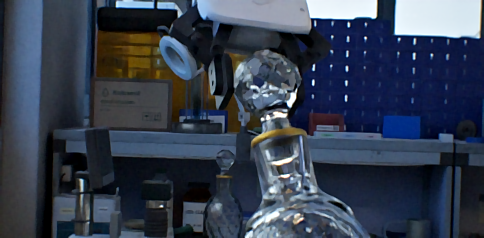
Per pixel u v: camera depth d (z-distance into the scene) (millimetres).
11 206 3510
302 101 1015
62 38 3868
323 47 1057
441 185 3684
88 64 5365
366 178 3945
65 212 3439
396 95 4016
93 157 1931
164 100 3718
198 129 3615
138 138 3600
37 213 3525
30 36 3500
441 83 4015
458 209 3588
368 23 4016
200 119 3662
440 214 3684
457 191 3587
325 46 1058
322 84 4020
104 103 3708
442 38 4012
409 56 4015
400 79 4016
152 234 2000
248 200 3953
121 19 4016
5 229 3512
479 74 4012
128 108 3712
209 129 3627
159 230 2001
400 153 3588
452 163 3582
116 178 3960
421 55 4013
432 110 4016
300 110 4025
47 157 3663
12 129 3506
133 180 3959
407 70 4016
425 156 3587
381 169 3944
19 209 3510
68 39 3990
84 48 4364
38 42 3500
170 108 3721
